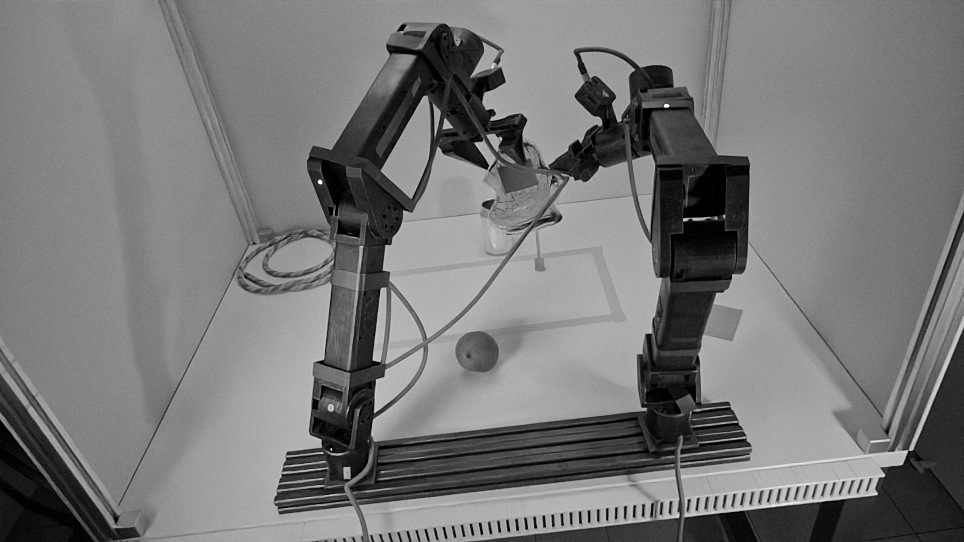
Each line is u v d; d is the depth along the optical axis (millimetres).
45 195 853
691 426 906
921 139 782
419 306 1269
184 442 1024
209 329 1273
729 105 1365
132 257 1041
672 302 692
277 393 1098
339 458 855
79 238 913
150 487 954
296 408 1063
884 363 912
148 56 1168
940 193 760
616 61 1378
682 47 1370
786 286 1193
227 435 1028
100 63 1014
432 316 1237
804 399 974
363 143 768
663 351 779
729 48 1330
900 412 839
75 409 864
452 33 877
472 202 1548
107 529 866
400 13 1296
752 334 1106
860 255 941
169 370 1116
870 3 851
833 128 974
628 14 1325
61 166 892
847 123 935
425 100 1400
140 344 1036
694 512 879
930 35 747
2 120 791
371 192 764
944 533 1669
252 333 1248
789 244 1162
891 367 897
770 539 1701
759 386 1005
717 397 994
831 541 1011
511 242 1393
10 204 789
